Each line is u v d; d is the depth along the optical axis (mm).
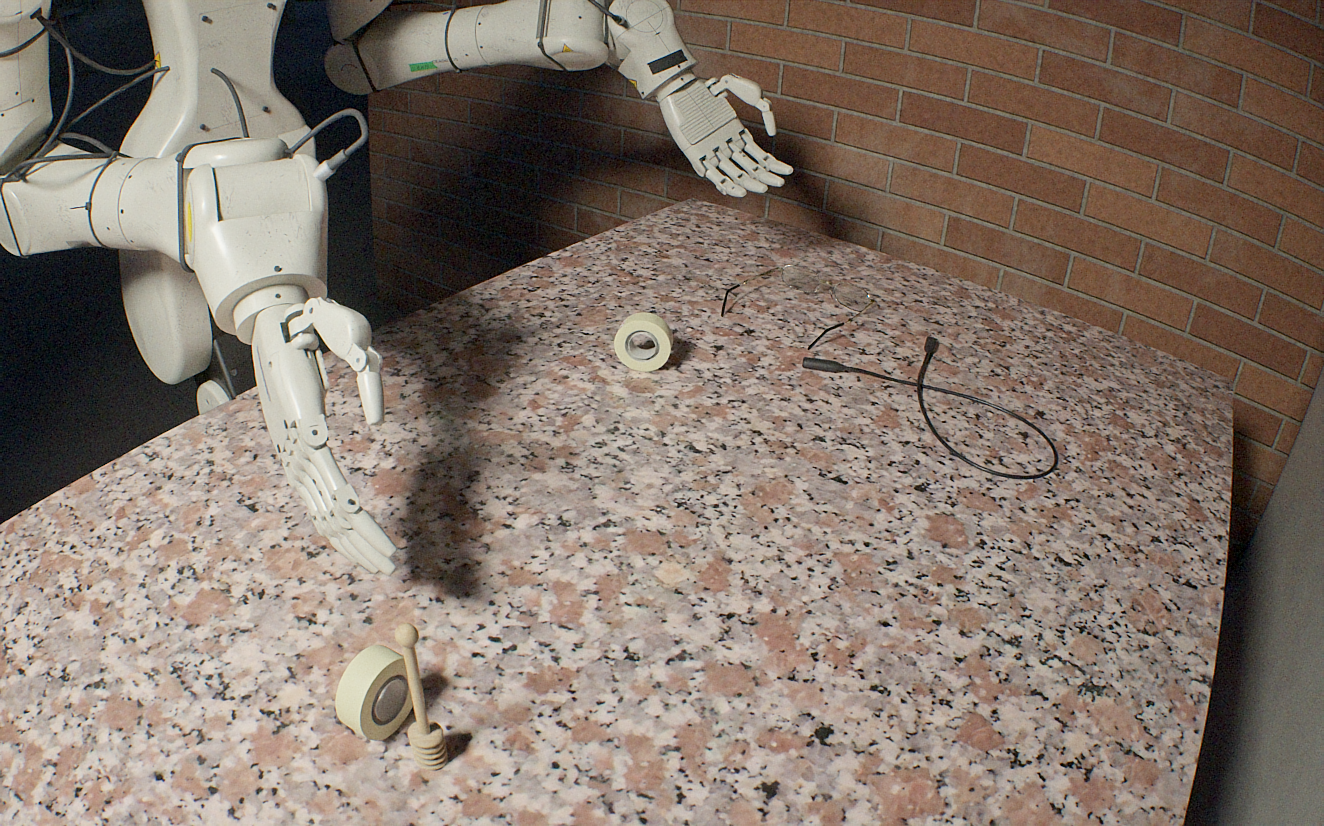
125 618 514
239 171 515
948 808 446
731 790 459
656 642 559
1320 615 783
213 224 494
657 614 582
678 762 475
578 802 445
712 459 746
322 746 455
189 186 505
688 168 1821
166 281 722
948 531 676
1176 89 1168
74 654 473
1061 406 868
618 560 627
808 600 601
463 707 497
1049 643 565
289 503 649
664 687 525
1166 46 1146
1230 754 910
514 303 988
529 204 2131
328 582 578
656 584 608
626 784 459
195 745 436
